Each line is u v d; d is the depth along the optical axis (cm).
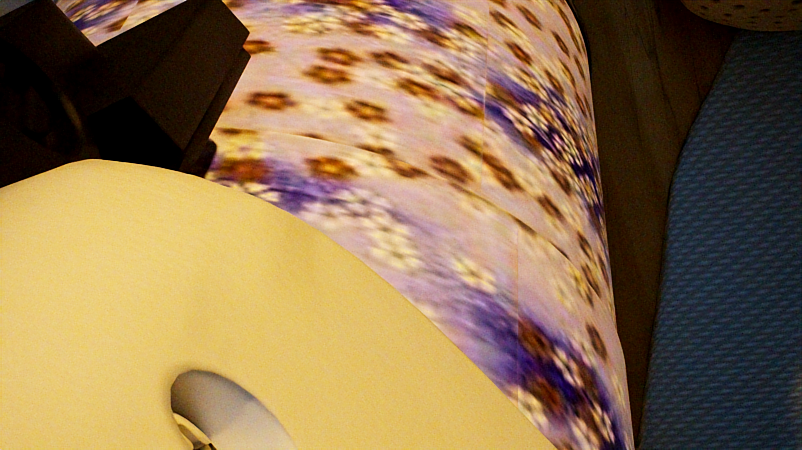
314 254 5.6
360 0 16.3
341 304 5.5
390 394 5.3
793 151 39.2
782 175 39.3
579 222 15.1
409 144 13.7
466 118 14.7
